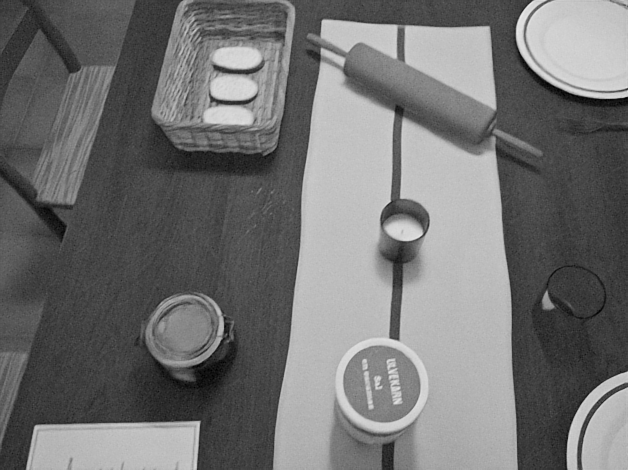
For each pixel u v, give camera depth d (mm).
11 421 761
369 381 667
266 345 803
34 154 1874
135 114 991
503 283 840
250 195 914
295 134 967
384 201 905
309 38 1020
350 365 675
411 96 938
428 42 1057
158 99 892
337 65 1034
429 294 834
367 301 830
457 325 812
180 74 971
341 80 1018
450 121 922
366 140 959
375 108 989
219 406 766
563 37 1052
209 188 921
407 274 849
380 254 864
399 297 832
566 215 890
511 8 1095
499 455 733
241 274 853
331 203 905
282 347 802
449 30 1070
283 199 910
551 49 1040
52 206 1281
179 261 863
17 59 1250
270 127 866
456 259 858
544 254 861
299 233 882
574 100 992
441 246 869
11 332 1601
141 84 1021
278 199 910
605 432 731
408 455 735
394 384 665
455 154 944
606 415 739
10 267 1692
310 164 938
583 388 771
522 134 961
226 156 949
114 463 735
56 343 808
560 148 947
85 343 808
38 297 1648
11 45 1224
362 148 952
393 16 1089
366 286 841
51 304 835
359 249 868
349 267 855
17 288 1661
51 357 799
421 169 932
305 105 995
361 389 663
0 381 1087
